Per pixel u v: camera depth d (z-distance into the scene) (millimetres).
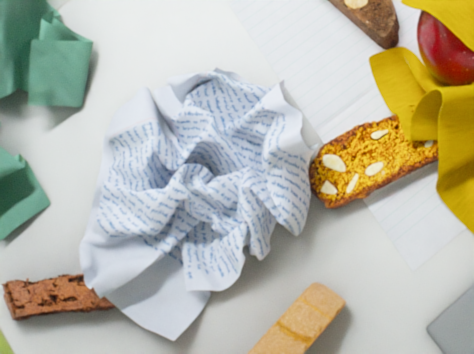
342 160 558
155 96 565
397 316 530
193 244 542
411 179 566
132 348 522
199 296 534
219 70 581
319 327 499
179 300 531
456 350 513
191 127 553
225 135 572
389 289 537
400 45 604
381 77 593
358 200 561
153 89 592
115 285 503
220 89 572
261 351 491
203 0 619
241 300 535
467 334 517
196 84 571
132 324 528
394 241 549
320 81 594
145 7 617
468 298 526
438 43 533
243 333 526
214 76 562
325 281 539
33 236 550
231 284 539
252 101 568
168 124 569
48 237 550
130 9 616
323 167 557
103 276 503
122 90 592
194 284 521
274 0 619
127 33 609
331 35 608
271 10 615
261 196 510
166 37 608
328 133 579
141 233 519
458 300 527
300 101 588
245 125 547
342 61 600
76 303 513
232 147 546
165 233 532
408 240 549
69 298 517
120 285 505
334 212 558
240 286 538
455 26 526
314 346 523
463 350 513
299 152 515
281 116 533
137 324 528
